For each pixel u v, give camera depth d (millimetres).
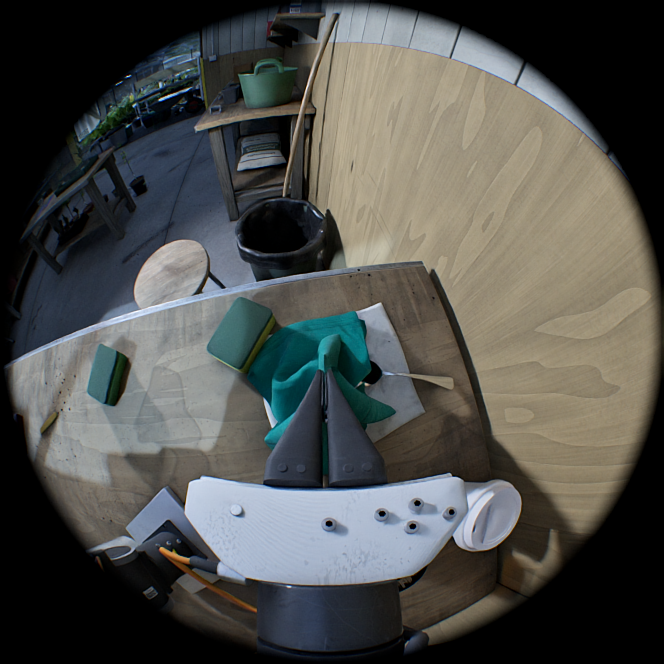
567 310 171
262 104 812
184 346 314
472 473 286
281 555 60
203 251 684
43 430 183
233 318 306
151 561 110
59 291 1131
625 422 83
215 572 54
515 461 256
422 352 351
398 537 67
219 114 806
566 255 157
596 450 117
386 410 273
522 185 183
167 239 1407
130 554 88
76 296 1148
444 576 209
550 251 178
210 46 908
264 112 808
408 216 459
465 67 141
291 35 690
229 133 2121
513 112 133
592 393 138
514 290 249
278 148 1422
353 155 635
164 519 200
